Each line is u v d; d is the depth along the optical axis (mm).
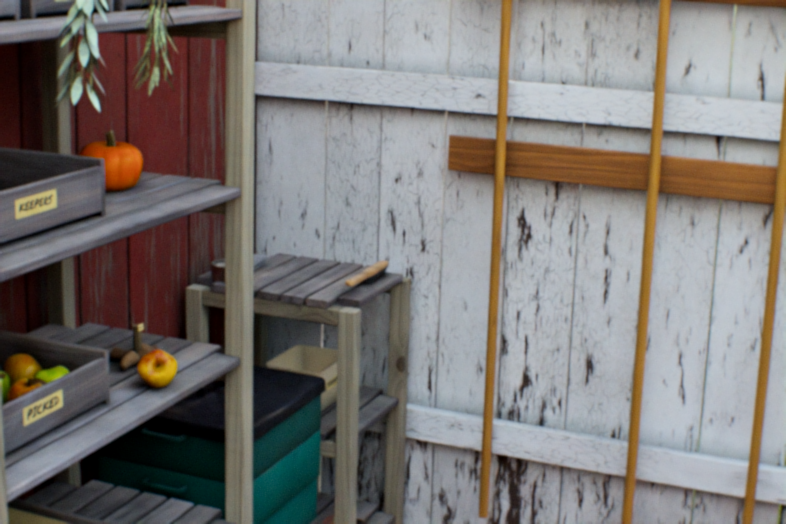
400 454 3662
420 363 3676
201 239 3529
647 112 3249
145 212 2353
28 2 2115
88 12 1890
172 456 2939
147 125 3215
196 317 3420
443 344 3640
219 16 2448
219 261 3464
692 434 3406
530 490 3621
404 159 3574
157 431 2941
